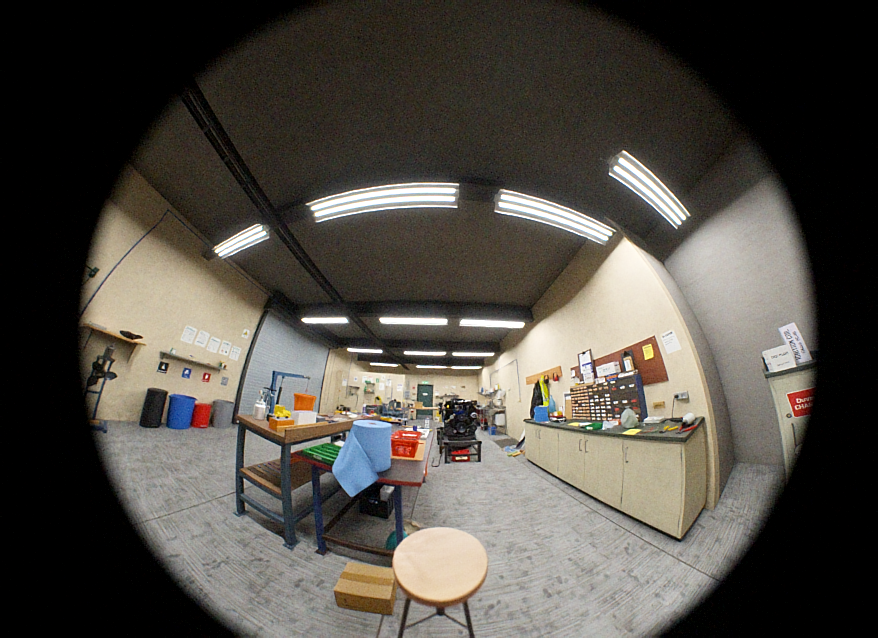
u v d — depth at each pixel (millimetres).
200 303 1015
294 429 715
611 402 1267
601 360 1620
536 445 2081
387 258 2327
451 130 778
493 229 1850
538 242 1950
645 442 579
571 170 935
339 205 1079
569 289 2282
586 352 1914
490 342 5927
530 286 2917
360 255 2202
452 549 320
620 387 1181
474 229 1872
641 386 979
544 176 1084
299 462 939
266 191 856
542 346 3164
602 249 1472
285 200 1065
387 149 899
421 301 3498
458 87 431
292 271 2233
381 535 679
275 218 1015
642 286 1005
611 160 529
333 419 1565
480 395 8596
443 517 1000
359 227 1731
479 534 759
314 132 556
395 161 1027
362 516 851
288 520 397
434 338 5631
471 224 1802
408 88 420
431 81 384
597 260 1599
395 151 931
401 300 3469
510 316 3545
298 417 897
